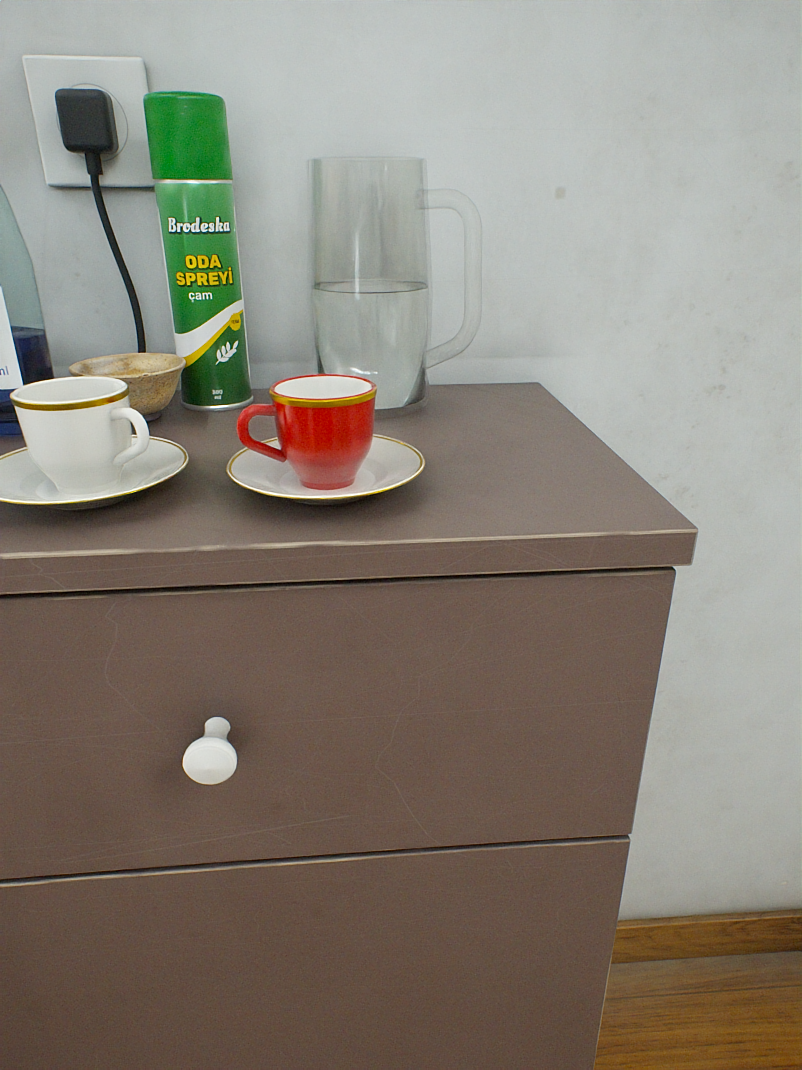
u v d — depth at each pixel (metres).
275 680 0.399
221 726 0.401
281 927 0.478
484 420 0.554
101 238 0.593
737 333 0.667
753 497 0.738
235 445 0.502
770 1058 0.897
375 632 0.391
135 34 0.540
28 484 0.416
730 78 0.583
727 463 0.720
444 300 0.634
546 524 0.382
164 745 0.410
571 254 0.627
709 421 0.700
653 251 0.632
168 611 0.376
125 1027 0.504
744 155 0.607
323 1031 0.524
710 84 0.584
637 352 0.667
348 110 0.570
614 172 0.604
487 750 0.431
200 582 0.366
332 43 0.552
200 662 0.390
